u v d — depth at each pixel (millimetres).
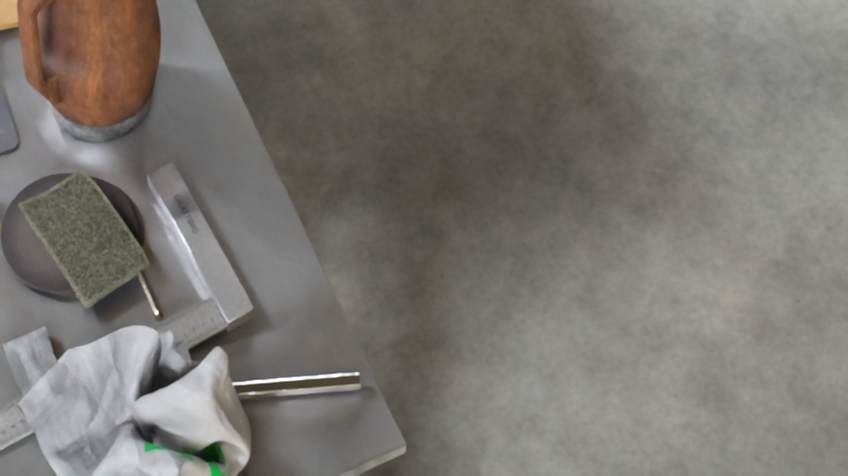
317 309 1924
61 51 1971
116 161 2025
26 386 1849
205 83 2090
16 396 1857
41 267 1935
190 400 1739
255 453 1828
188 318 1905
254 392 1854
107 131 2026
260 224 1983
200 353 1891
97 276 1922
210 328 1898
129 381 1781
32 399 1800
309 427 1846
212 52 2116
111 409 1833
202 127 2055
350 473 1825
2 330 1900
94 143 2038
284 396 1865
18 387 1863
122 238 1945
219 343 1898
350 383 1863
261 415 1852
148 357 1785
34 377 1859
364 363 1889
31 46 1930
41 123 2052
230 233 1975
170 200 1981
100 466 1740
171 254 1958
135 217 1977
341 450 1832
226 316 1901
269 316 1918
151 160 2027
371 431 1845
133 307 1920
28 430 1830
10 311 1913
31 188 1992
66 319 1909
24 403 1797
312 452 1830
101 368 1829
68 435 1824
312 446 1834
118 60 1971
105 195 1989
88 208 1966
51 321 1907
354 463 1824
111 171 2017
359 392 1870
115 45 1961
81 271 1924
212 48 2120
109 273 1924
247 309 1906
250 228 1980
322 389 1861
